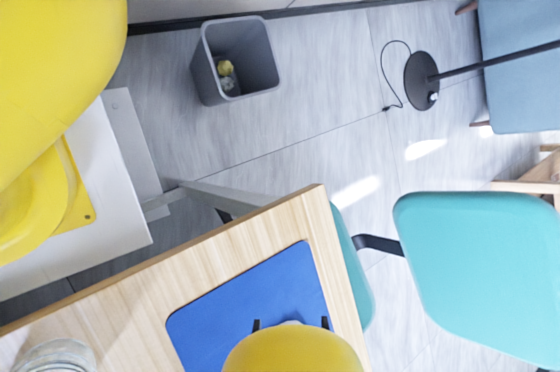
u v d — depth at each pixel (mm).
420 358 1816
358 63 1388
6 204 171
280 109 1188
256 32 889
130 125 905
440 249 617
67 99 92
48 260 299
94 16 81
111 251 328
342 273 415
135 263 949
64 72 85
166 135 972
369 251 1514
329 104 1315
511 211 478
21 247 230
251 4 969
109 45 94
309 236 380
